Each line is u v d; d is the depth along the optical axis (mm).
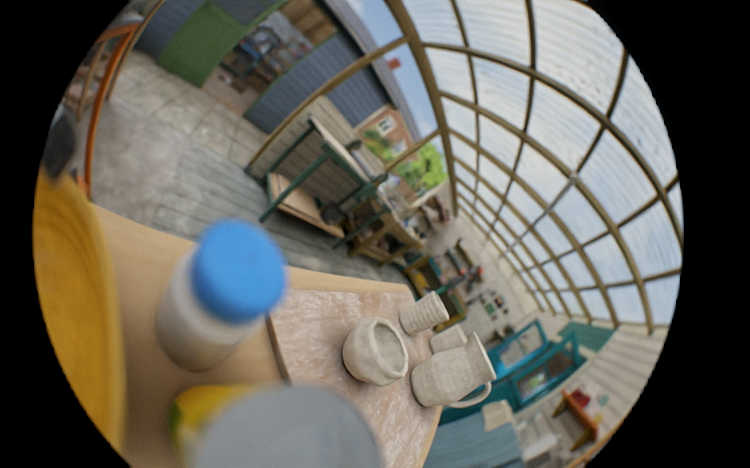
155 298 73
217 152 1320
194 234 803
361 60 1128
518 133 1071
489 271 3955
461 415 1135
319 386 53
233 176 1380
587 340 745
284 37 2915
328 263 1935
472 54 789
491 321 3552
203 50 989
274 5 929
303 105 1309
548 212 1217
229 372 91
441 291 3612
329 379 149
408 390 230
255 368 111
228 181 1291
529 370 948
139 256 73
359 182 1516
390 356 205
